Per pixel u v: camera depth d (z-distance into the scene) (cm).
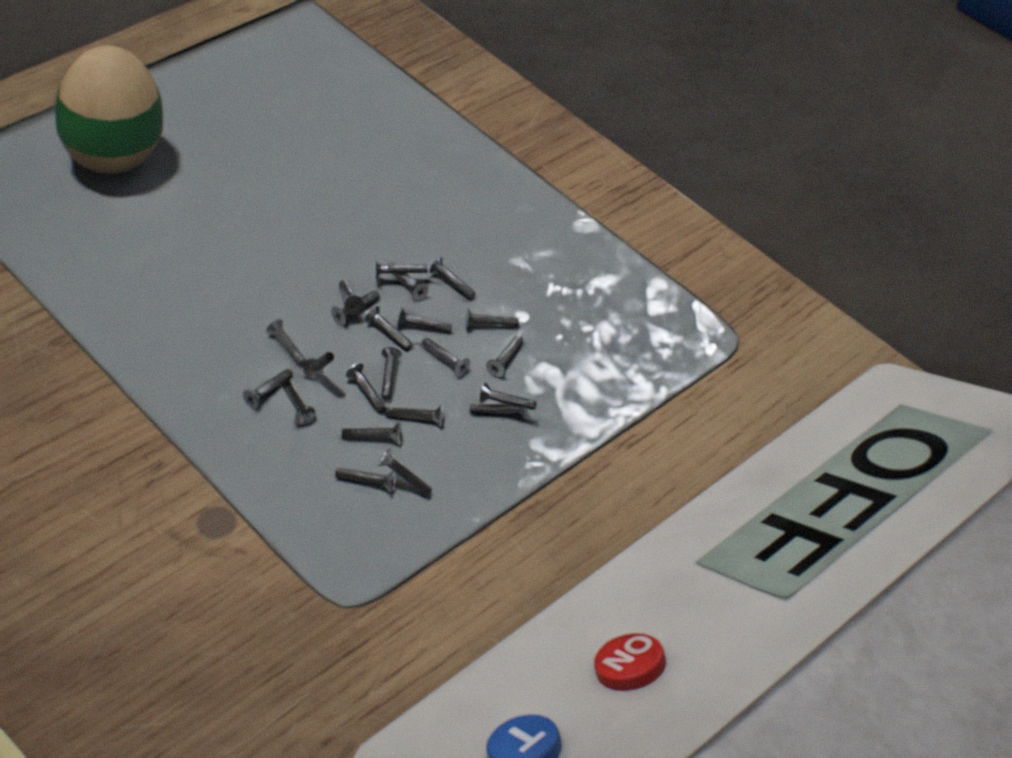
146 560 54.9
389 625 53.8
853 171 206.5
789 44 224.7
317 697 51.8
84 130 65.2
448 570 55.5
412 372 61.7
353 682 52.2
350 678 52.3
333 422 59.7
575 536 56.9
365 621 53.9
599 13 226.5
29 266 64.1
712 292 66.0
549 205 68.9
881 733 39.7
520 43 220.3
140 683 51.7
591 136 72.4
